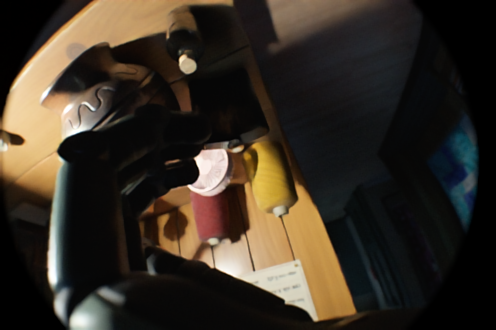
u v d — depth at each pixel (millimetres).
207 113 275
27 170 387
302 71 1214
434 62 1158
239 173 599
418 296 2408
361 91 1461
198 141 86
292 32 993
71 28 207
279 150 459
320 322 58
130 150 69
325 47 1099
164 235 689
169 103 231
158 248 101
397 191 2939
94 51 184
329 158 2288
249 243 580
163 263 91
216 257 595
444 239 1820
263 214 602
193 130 82
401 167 2299
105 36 228
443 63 1086
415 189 2150
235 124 264
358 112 1673
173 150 95
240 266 561
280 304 72
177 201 672
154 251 98
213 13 237
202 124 83
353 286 4832
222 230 529
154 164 98
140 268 78
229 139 258
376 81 1399
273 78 1217
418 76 1299
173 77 301
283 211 416
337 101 1506
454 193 1787
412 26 1039
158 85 221
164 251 99
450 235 1806
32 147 340
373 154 2466
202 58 285
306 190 588
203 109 278
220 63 298
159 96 218
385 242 2898
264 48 1042
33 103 270
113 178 60
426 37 1049
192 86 303
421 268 2447
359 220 3774
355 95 1487
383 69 1311
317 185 2947
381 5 919
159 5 216
